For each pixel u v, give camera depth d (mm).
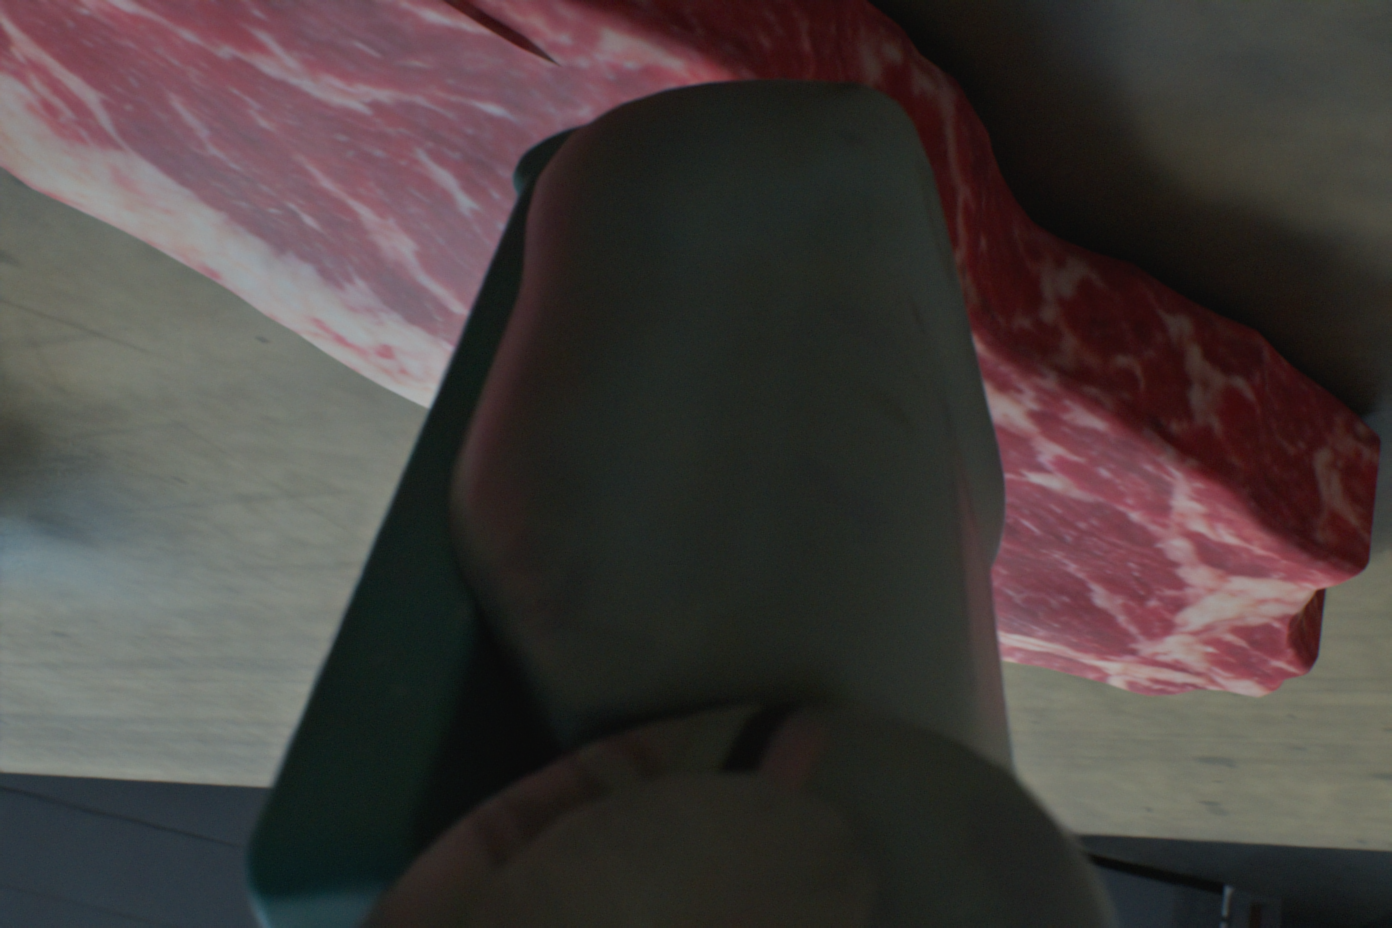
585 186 53
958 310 57
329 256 99
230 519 172
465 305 99
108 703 255
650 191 52
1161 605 115
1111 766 178
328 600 188
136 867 2820
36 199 122
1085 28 83
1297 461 103
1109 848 2849
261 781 279
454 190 88
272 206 95
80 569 199
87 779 2868
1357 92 83
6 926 2780
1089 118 89
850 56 82
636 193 52
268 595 191
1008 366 94
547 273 51
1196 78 85
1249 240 95
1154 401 97
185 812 2854
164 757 280
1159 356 98
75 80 88
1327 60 82
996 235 92
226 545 180
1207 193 92
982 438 58
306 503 164
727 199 51
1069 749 176
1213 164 90
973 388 57
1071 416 97
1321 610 121
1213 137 88
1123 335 96
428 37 77
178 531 179
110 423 157
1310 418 104
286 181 91
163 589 198
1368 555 105
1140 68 85
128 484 170
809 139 53
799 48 78
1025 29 84
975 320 91
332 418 145
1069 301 96
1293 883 2789
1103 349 96
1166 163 91
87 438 161
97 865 2819
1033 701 166
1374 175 88
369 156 87
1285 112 85
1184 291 101
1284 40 81
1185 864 2831
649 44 76
